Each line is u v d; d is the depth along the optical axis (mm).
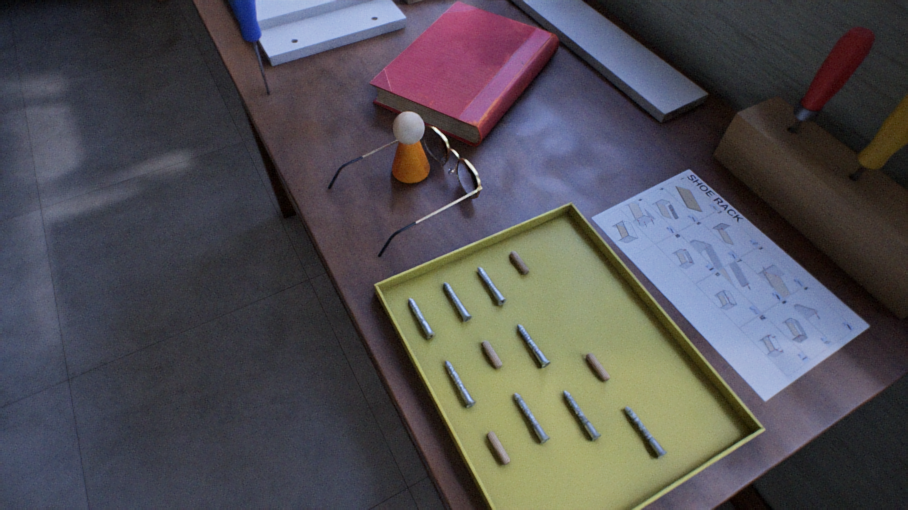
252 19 668
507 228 637
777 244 629
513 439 493
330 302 1428
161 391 1283
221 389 1288
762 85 736
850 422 822
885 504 824
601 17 863
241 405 1267
